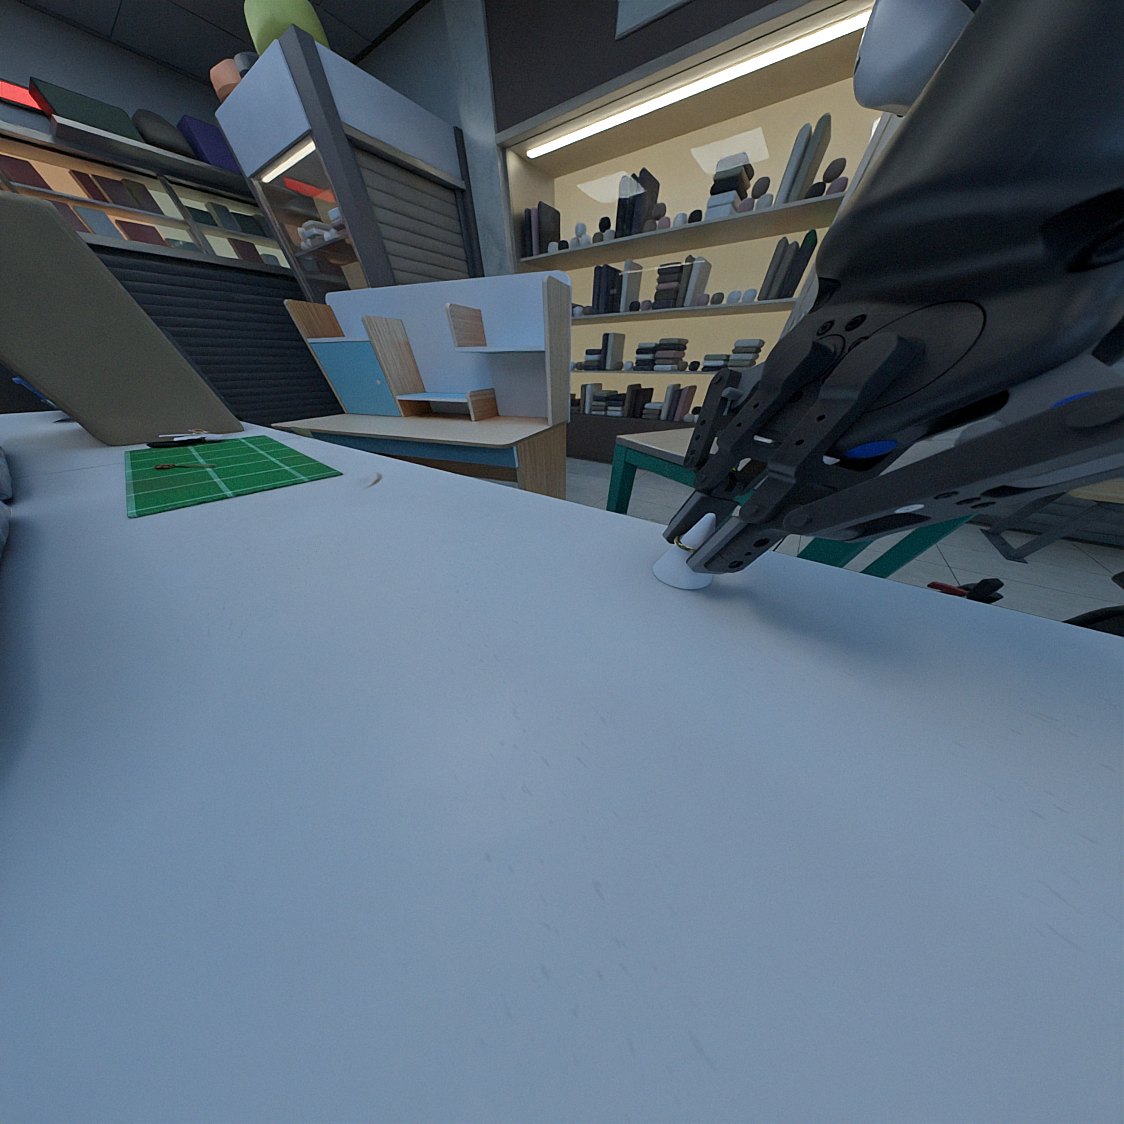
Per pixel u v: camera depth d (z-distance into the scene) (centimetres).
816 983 5.6
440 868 6.8
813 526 8.7
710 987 5.5
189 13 156.8
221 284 240.0
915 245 6.5
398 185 170.6
